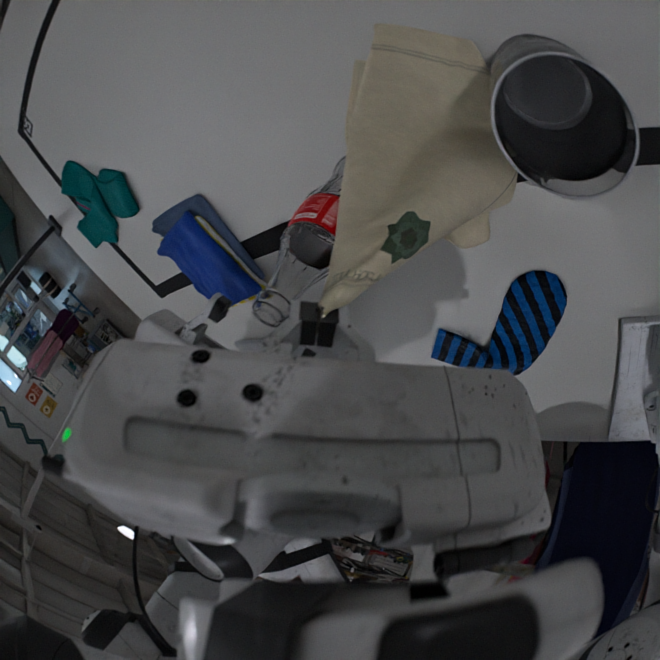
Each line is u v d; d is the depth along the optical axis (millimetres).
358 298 451
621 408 351
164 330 276
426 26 163
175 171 391
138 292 789
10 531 3366
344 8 170
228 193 390
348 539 2820
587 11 84
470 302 369
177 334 293
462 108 195
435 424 129
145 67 260
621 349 287
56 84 296
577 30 105
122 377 123
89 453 92
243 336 705
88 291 4035
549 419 472
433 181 188
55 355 4409
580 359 346
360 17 174
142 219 514
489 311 365
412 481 111
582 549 632
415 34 171
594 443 818
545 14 109
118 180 429
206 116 303
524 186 235
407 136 210
